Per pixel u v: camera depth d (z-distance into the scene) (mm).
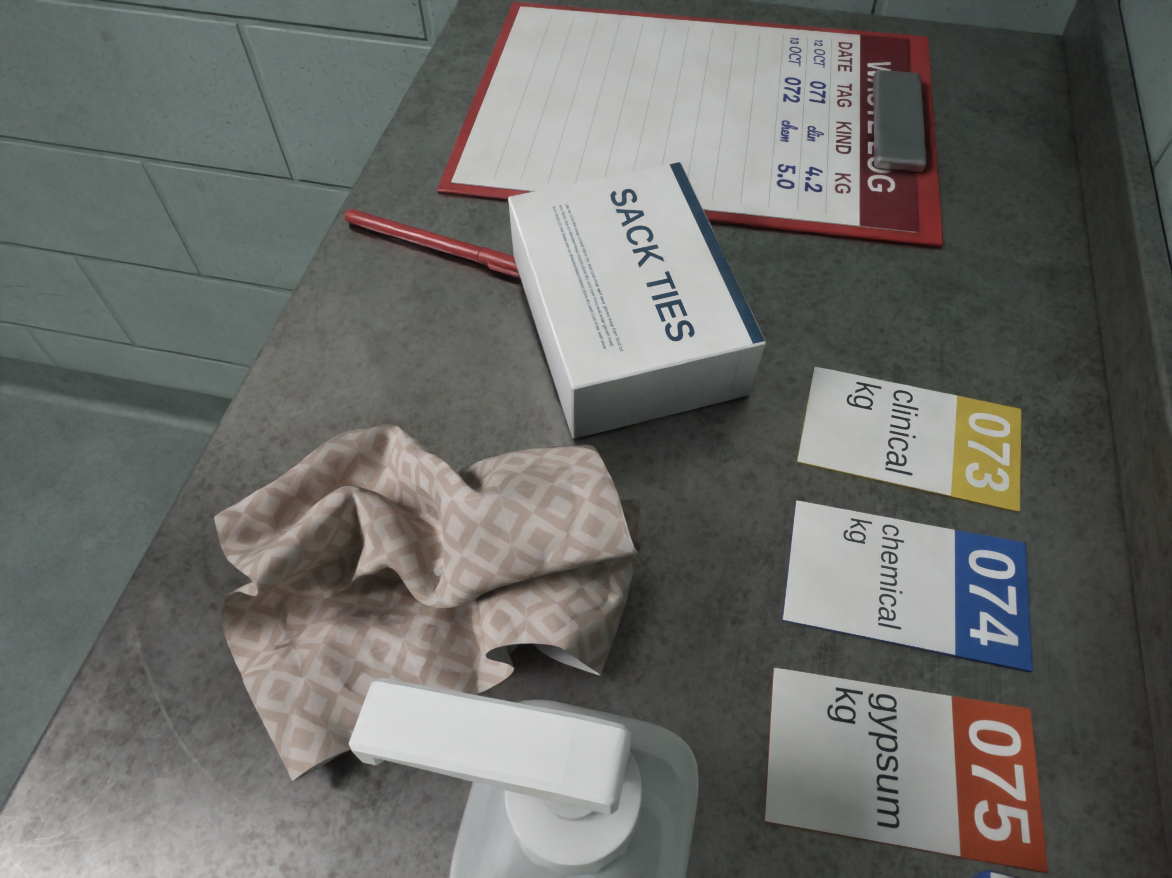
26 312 1414
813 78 634
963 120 611
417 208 568
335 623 393
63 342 1465
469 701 210
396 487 412
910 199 561
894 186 568
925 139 595
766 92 626
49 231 1225
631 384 433
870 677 391
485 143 598
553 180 576
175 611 413
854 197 562
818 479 449
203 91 958
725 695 387
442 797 365
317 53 884
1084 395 476
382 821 360
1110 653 395
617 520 357
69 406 1607
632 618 408
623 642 401
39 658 1338
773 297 520
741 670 393
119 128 1032
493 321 512
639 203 481
